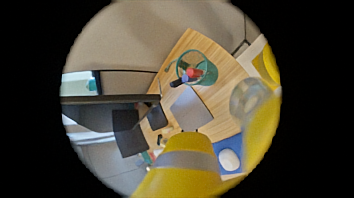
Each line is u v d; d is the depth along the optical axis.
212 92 0.211
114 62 0.240
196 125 0.244
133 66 0.314
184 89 0.290
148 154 0.708
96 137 0.900
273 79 0.064
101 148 1.560
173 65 0.320
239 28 0.274
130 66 0.305
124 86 0.386
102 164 1.190
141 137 0.647
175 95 0.327
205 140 0.086
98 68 0.209
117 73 0.293
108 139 1.611
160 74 0.393
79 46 0.088
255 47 0.114
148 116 0.517
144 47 0.260
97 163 1.084
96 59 0.176
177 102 0.302
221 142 0.183
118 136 0.525
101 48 0.159
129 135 0.593
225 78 0.177
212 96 0.212
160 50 0.310
